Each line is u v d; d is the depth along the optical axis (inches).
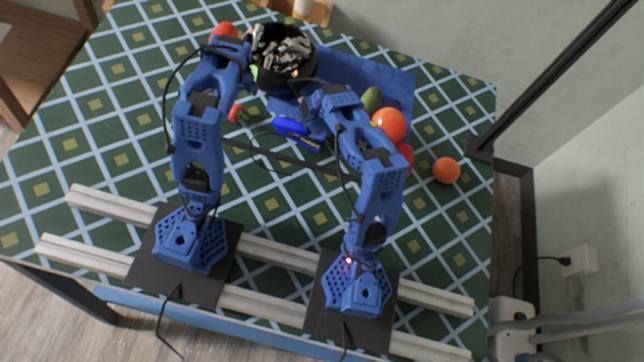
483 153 34.91
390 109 31.82
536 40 52.36
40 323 52.08
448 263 30.29
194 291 24.48
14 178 26.57
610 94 57.39
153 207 26.40
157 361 52.94
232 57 21.55
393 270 27.64
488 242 31.76
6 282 53.28
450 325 28.27
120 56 32.28
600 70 54.33
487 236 31.98
